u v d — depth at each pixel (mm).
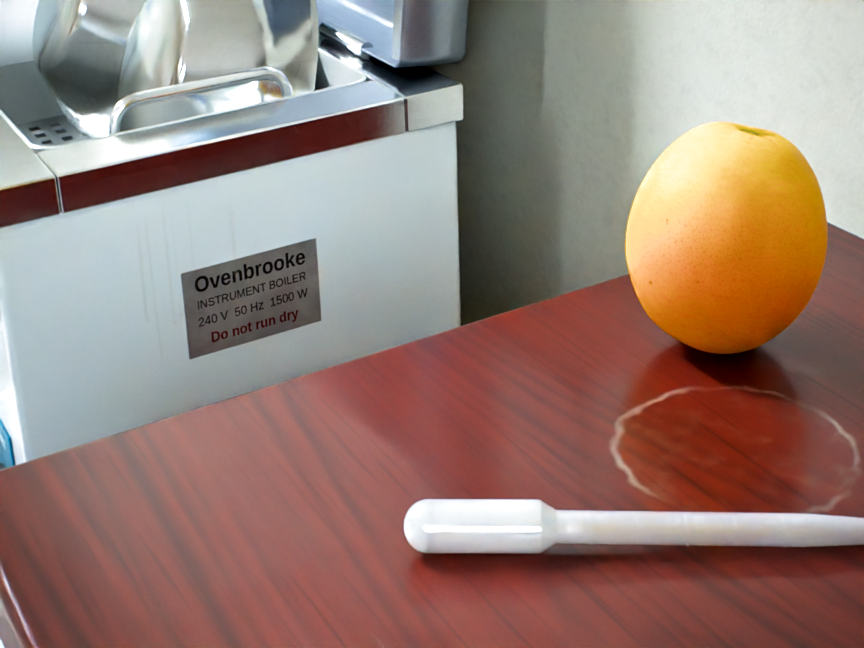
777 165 433
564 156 754
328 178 667
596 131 722
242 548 382
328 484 408
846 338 474
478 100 823
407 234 700
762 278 431
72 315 623
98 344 634
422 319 722
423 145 688
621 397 445
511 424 434
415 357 474
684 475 405
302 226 668
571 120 740
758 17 597
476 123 830
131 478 415
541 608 355
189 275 646
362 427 435
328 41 762
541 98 762
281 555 379
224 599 363
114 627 354
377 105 666
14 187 590
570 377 458
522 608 355
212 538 387
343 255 685
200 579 371
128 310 636
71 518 398
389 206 690
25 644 353
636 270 453
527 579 365
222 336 665
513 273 829
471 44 816
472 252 868
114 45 874
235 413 446
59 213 604
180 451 427
